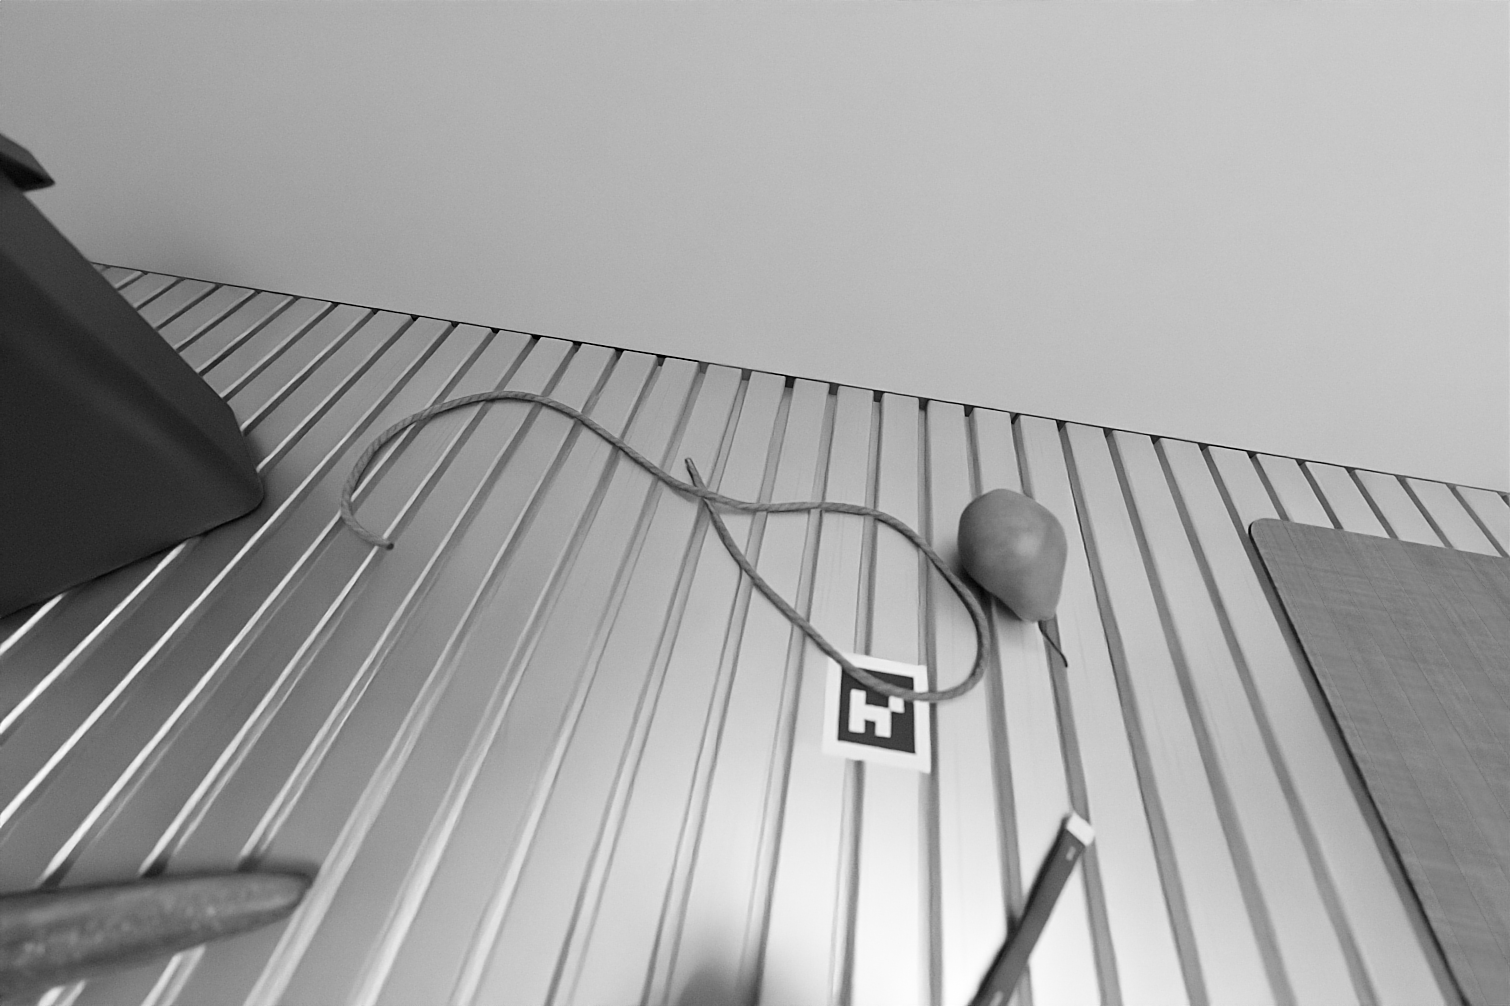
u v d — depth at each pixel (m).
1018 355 0.394
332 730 0.273
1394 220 0.285
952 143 0.293
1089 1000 0.223
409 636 0.299
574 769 0.264
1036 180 0.300
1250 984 0.229
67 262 0.263
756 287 0.388
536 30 0.285
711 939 0.228
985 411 0.438
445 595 0.315
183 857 0.234
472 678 0.287
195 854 0.235
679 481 0.367
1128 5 0.238
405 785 0.256
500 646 0.299
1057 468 0.404
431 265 0.425
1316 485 0.412
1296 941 0.239
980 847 0.253
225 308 0.463
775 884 0.241
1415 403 0.368
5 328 0.214
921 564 0.360
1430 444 0.393
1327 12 0.229
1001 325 0.377
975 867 0.249
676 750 0.271
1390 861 0.263
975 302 0.366
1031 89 0.268
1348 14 0.228
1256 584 0.352
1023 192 0.306
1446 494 0.411
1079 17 0.244
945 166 0.303
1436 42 0.230
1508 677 0.318
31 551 0.272
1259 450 0.425
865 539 0.370
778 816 0.267
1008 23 0.250
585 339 0.459
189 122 0.363
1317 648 0.323
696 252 0.374
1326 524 0.386
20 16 0.327
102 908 0.199
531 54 0.295
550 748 0.270
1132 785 0.274
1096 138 0.279
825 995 0.219
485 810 0.251
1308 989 0.229
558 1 0.273
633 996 0.216
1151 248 0.318
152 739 0.261
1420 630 0.334
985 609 0.343
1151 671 0.311
